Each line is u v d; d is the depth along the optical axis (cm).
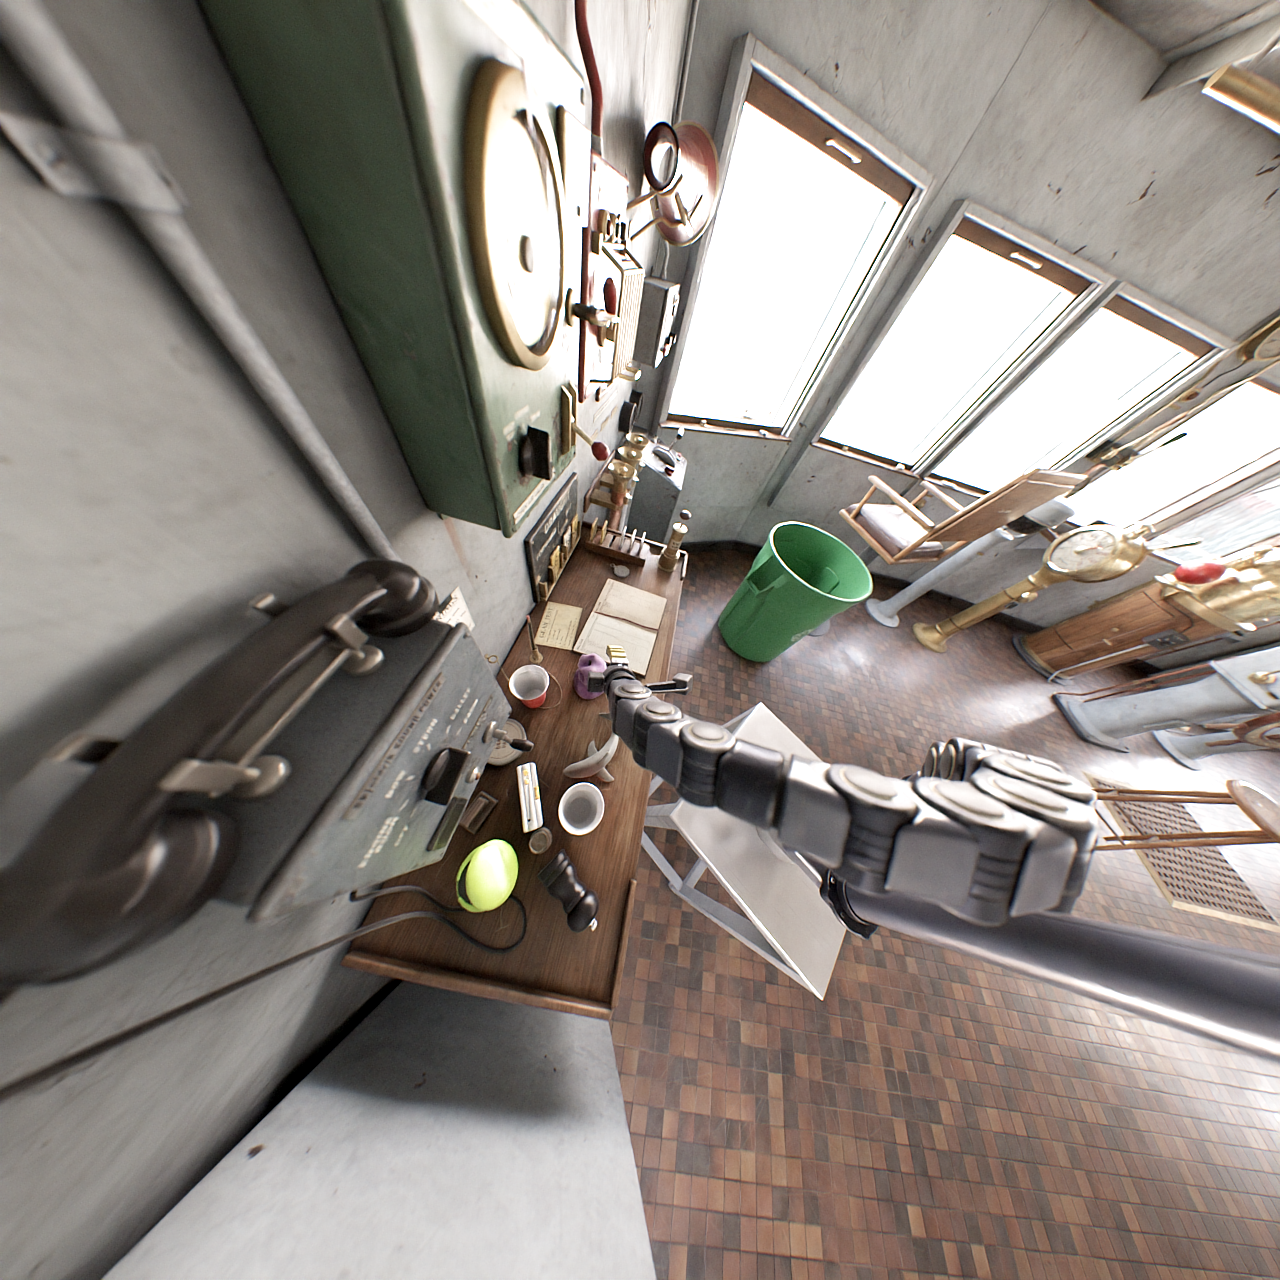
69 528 13.2
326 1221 25.7
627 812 60.4
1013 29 86.6
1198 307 132.1
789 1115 95.1
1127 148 102.4
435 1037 48.0
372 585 22.2
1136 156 103.4
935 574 223.1
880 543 162.6
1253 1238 99.9
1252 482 179.8
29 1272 18.4
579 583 92.9
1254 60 55.1
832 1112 97.3
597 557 101.3
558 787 60.3
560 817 48.7
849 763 175.0
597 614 86.9
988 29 85.4
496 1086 42.2
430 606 26.3
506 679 70.7
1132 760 232.1
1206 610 195.7
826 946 52.0
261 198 15.8
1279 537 202.6
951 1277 83.6
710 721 171.3
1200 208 111.0
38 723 13.8
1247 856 201.3
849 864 16.7
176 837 14.4
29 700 13.4
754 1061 100.4
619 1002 101.9
